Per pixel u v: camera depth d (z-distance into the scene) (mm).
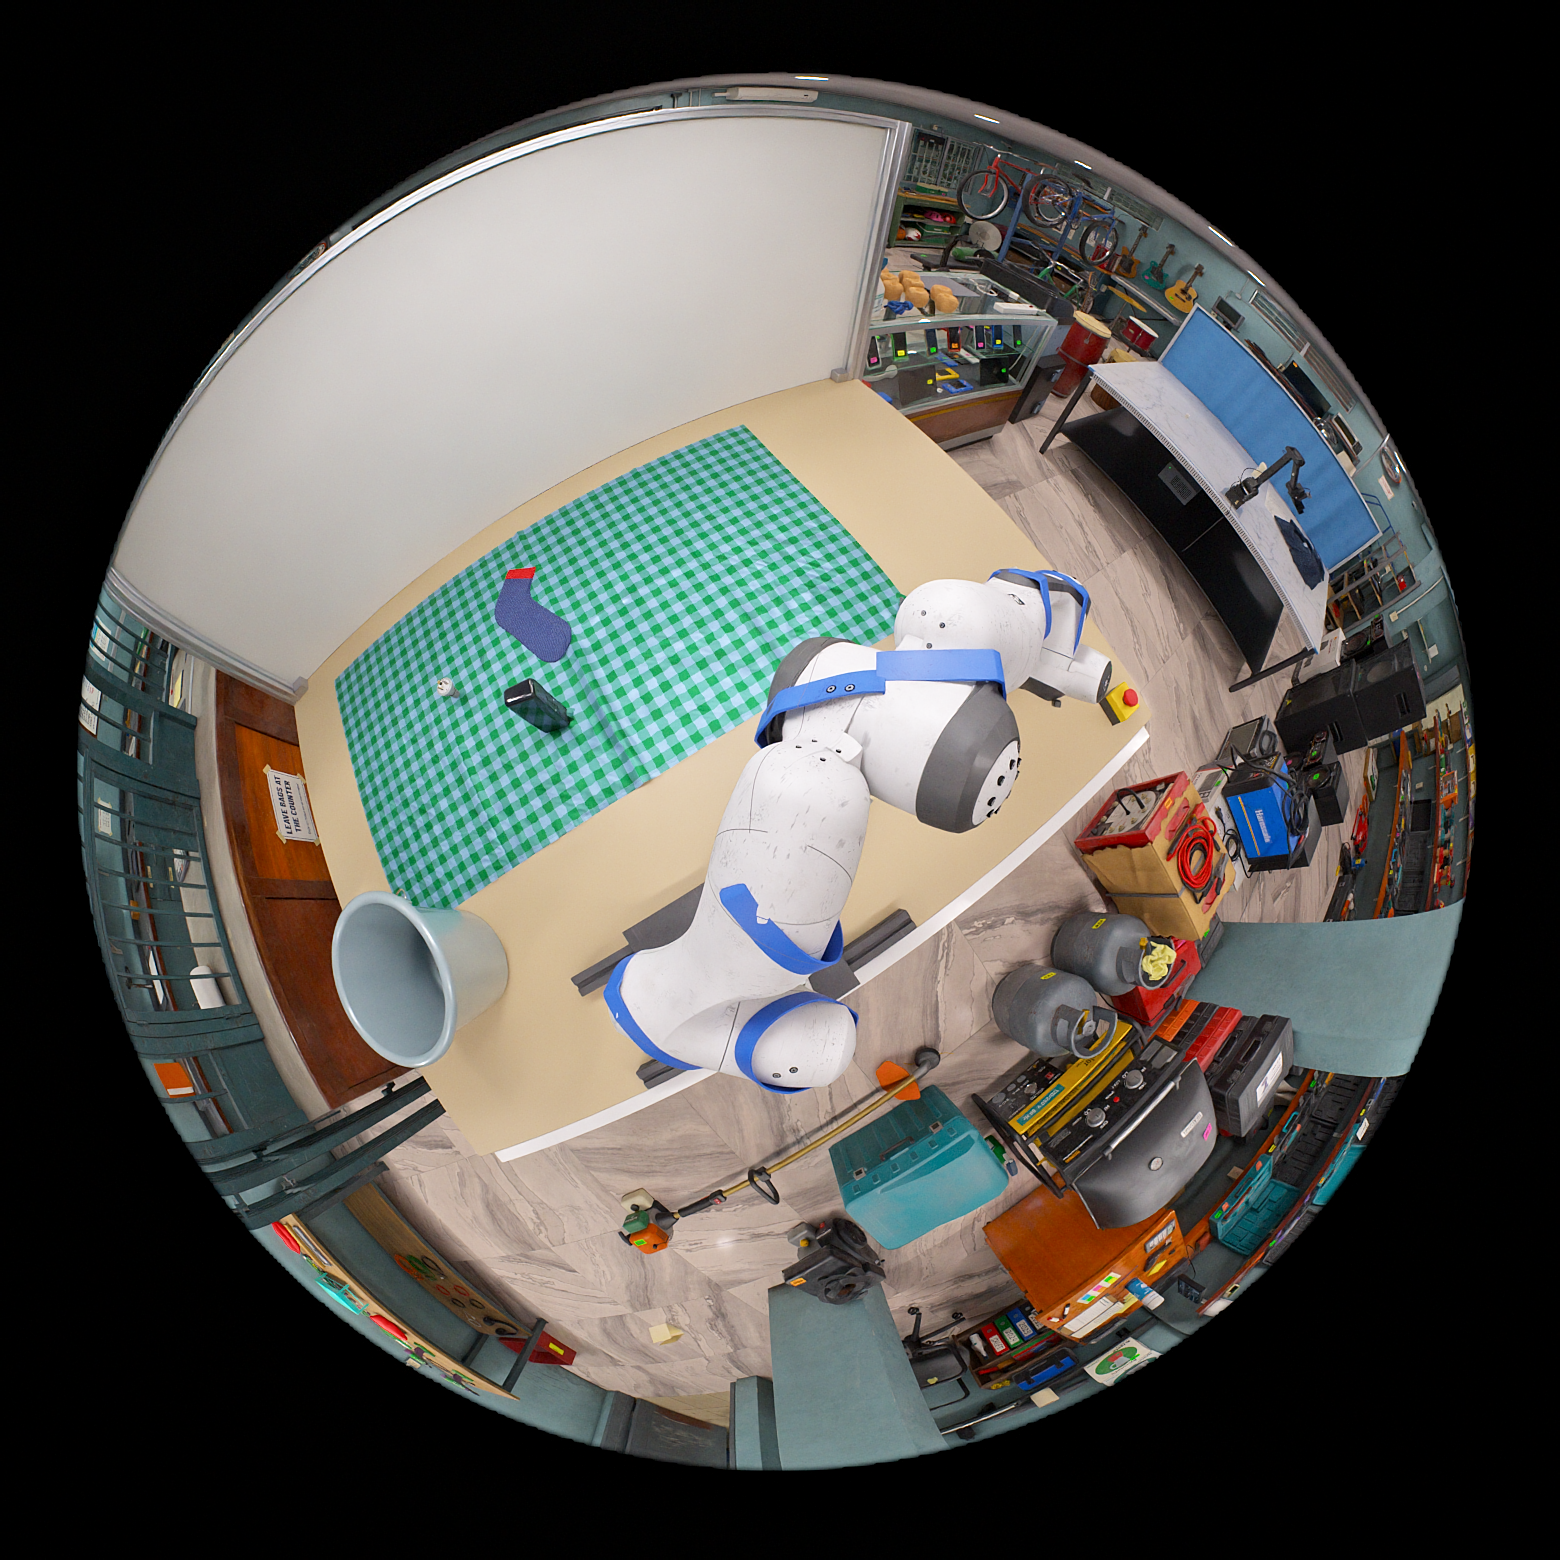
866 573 982
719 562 972
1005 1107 1349
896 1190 1097
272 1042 563
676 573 963
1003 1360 785
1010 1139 1483
